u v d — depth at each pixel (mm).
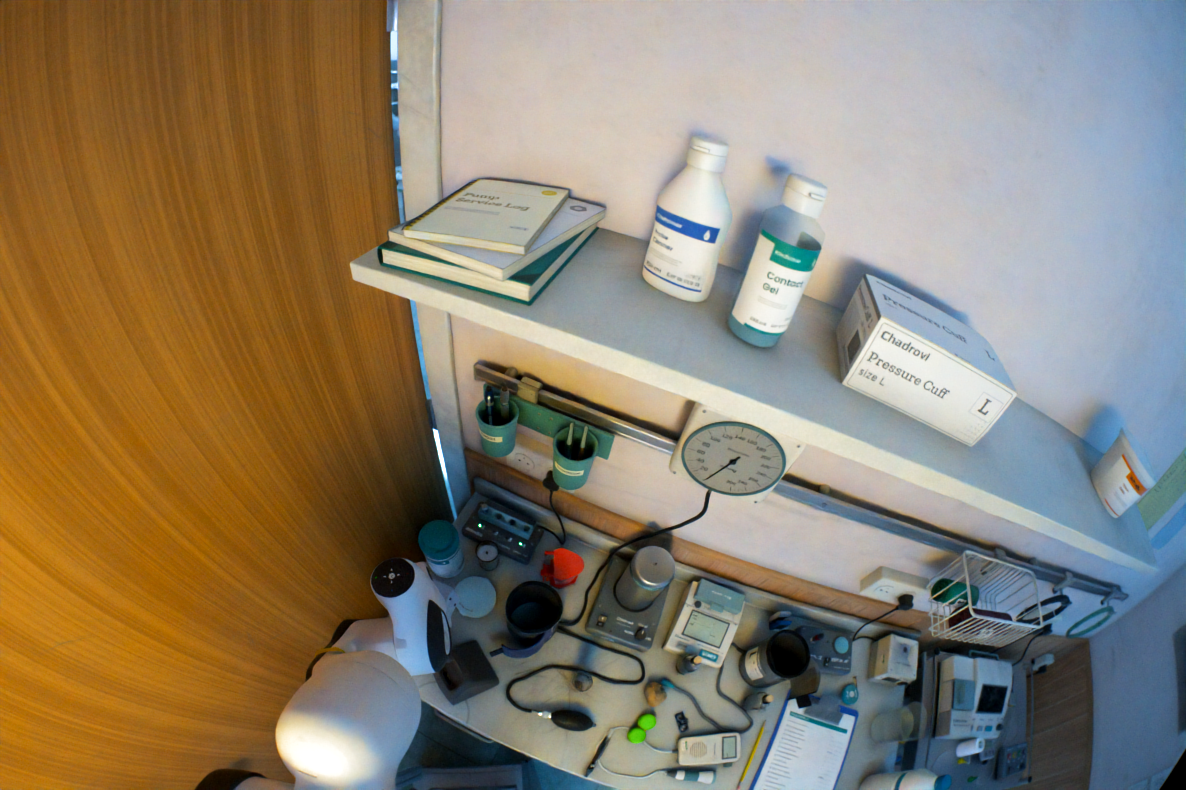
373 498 758
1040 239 235
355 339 596
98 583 198
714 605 759
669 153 409
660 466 713
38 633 103
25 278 119
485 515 916
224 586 392
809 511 624
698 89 352
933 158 273
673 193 332
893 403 290
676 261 360
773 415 285
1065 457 252
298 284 449
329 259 490
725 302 390
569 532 940
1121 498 157
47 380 155
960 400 250
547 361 677
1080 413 273
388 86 463
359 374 629
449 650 516
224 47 222
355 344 599
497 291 356
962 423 257
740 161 381
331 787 155
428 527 781
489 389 621
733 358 321
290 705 196
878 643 687
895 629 686
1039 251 242
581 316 344
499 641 745
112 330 219
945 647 676
